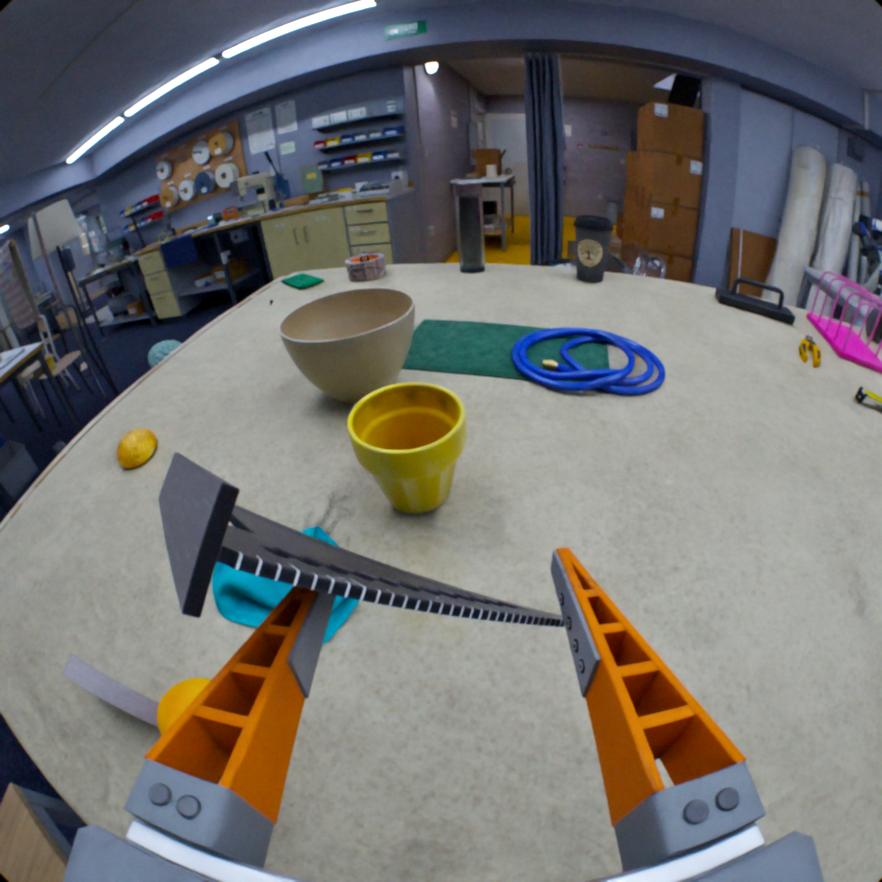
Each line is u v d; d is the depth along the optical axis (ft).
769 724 0.594
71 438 6.819
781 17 2.099
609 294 2.668
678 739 0.181
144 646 0.882
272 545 0.233
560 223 8.673
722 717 0.653
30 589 0.971
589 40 4.913
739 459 1.306
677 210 8.003
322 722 0.766
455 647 0.911
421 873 0.482
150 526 1.255
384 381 1.654
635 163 9.538
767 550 0.987
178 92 6.629
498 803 0.605
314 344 1.397
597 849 0.484
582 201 19.964
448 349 2.074
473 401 1.703
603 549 1.093
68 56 2.053
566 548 0.372
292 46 5.883
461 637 0.931
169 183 9.942
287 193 8.856
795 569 0.908
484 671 0.856
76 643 0.843
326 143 8.326
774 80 3.901
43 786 1.581
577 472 1.340
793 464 1.244
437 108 9.972
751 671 0.720
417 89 8.172
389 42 5.737
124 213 10.298
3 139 2.874
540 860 0.486
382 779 0.660
